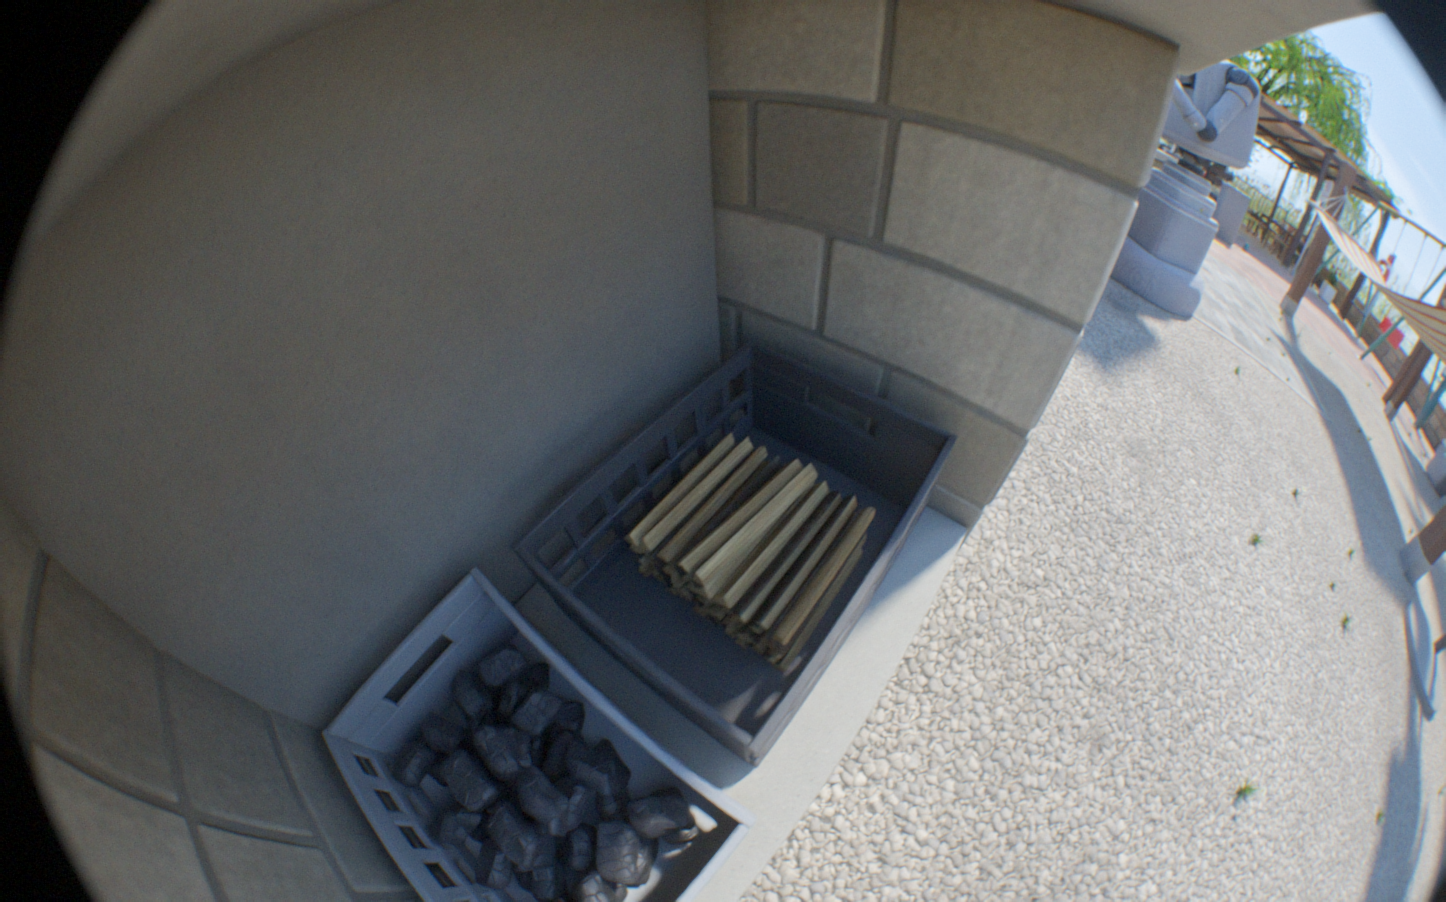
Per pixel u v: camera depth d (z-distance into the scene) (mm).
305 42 92
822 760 449
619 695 488
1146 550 718
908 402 562
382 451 319
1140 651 597
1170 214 1188
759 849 389
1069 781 487
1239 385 1135
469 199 279
